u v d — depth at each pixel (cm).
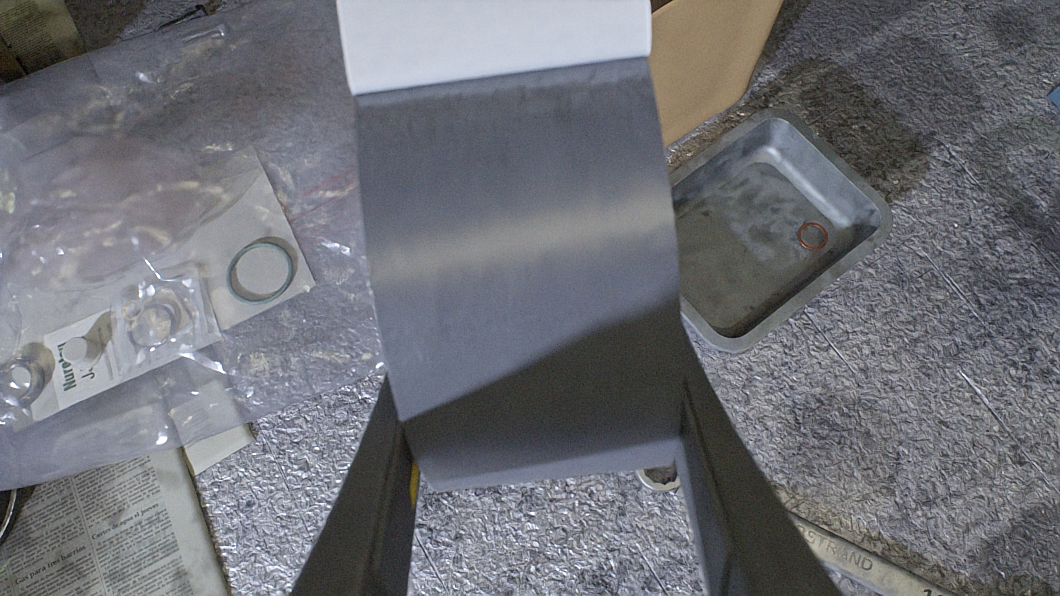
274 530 40.1
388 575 11.2
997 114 46.1
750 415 40.8
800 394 41.1
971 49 47.8
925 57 47.7
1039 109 46.1
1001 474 39.1
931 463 39.5
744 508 10.9
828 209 44.3
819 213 44.4
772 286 43.1
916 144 45.7
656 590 38.1
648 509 39.5
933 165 45.2
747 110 47.1
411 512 13.4
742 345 39.1
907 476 39.3
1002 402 40.4
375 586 10.8
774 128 44.2
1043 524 38.2
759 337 39.2
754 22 38.7
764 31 40.2
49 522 40.7
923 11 48.9
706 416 12.6
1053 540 38.0
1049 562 37.6
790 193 44.9
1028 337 41.5
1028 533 38.1
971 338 41.6
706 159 42.8
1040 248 43.1
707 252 44.0
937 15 48.7
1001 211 44.0
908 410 40.5
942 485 39.1
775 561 10.1
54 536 40.4
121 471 41.4
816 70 47.8
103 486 41.2
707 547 11.8
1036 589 37.3
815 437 40.2
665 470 40.1
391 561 11.5
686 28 34.7
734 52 40.5
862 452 39.9
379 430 12.9
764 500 11.0
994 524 38.4
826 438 40.2
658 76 37.3
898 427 40.2
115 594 39.2
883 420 40.4
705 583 12.2
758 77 47.9
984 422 40.1
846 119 46.5
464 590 38.6
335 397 42.3
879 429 40.2
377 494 11.7
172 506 40.6
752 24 38.8
